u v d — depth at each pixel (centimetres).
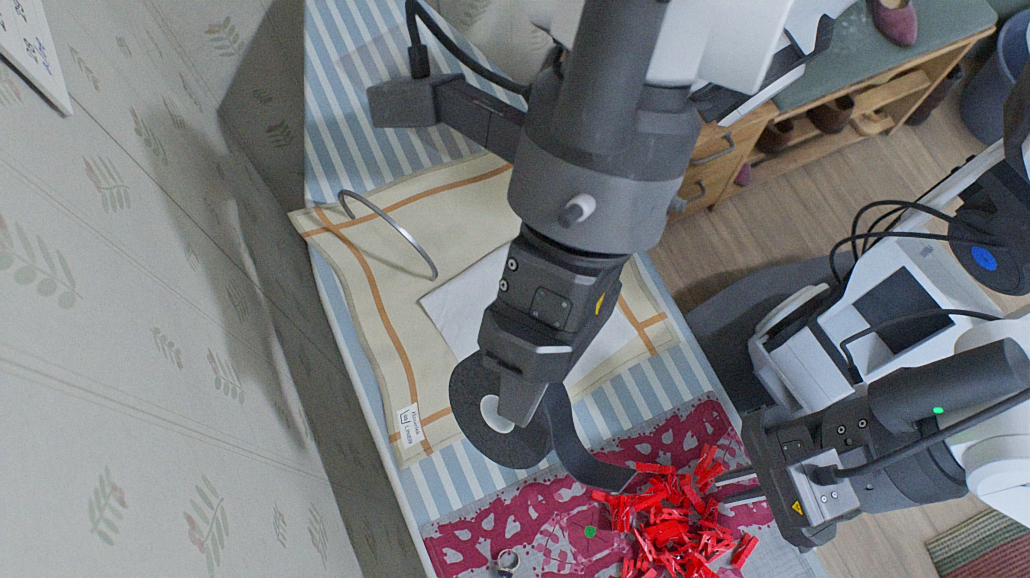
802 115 182.5
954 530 152.0
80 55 59.6
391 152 85.8
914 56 142.3
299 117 129.7
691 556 65.4
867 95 164.0
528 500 72.0
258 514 55.0
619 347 77.3
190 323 58.4
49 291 37.4
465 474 73.0
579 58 29.6
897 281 85.7
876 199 180.0
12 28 44.8
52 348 35.3
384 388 75.8
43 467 30.4
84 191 47.9
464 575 69.6
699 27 30.6
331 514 78.7
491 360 38.6
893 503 52.9
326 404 105.2
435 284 80.0
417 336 77.9
